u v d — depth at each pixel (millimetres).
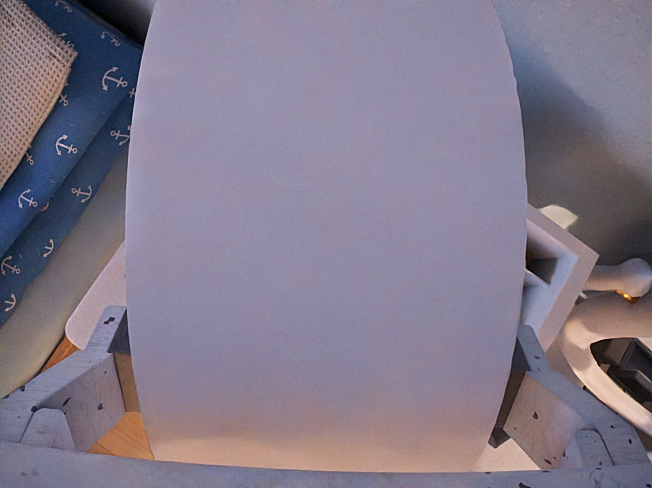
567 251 338
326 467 108
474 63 94
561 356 707
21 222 795
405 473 79
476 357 94
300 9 99
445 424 100
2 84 783
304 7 100
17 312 880
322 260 88
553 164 465
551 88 370
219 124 89
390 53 95
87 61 797
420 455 106
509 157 90
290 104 90
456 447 105
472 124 91
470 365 94
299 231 88
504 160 90
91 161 840
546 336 330
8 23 754
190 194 87
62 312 904
